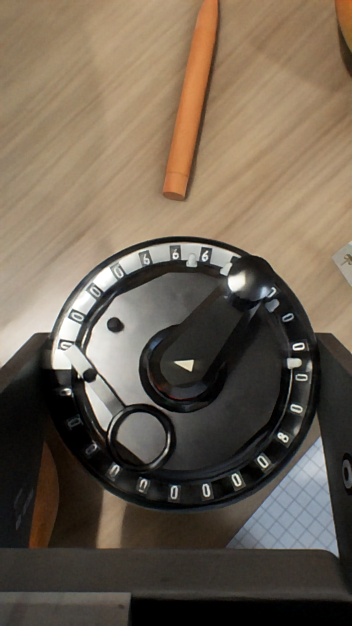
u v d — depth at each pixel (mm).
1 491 96
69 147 215
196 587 57
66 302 125
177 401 115
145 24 223
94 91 219
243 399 115
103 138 216
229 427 114
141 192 212
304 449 198
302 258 208
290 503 195
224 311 103
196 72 209
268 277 90
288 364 118
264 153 214
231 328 103
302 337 123
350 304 206
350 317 205
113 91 219
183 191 205
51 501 158
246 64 220
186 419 115
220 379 113
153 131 216
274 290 124
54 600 56
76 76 220
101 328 118
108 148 215
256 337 117
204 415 115
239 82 219
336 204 211
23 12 224
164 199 212
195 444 114
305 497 195
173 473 114
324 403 122
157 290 119
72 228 210
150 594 57
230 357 116
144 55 221
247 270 90
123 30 222
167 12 224
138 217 211
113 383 116
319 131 216
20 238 210
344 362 111
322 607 57
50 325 205
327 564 61
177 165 204
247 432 114
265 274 90
